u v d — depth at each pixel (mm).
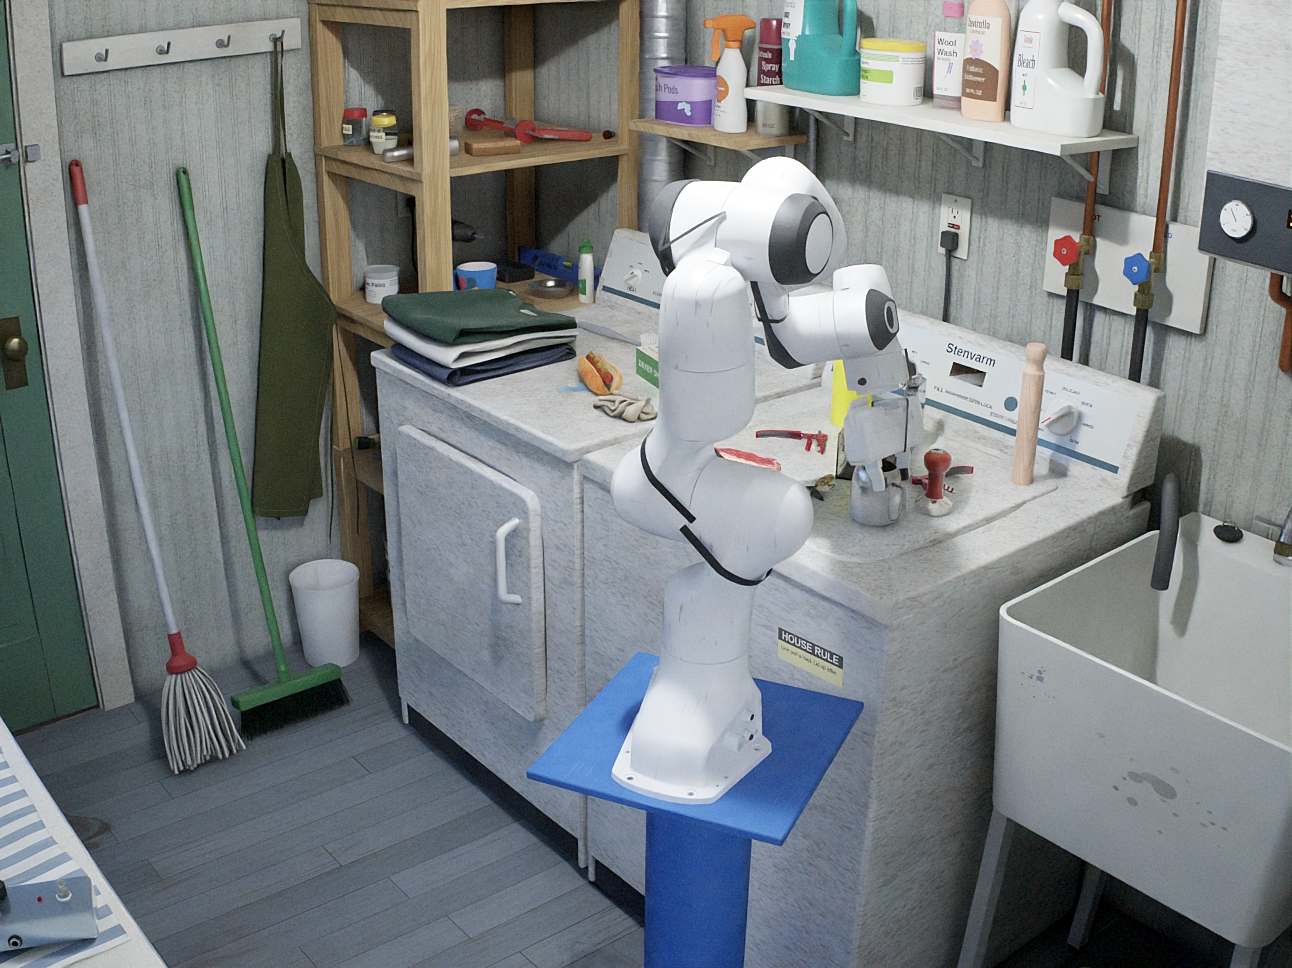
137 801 2935
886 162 2658
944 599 1942
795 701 1915
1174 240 2194
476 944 2563
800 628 2023
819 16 2504
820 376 2722
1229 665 2175
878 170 2679
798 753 1798
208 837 2832
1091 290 2348
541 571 2555
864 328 1904
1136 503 2261
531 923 2624
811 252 1541
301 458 3362
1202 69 2089
